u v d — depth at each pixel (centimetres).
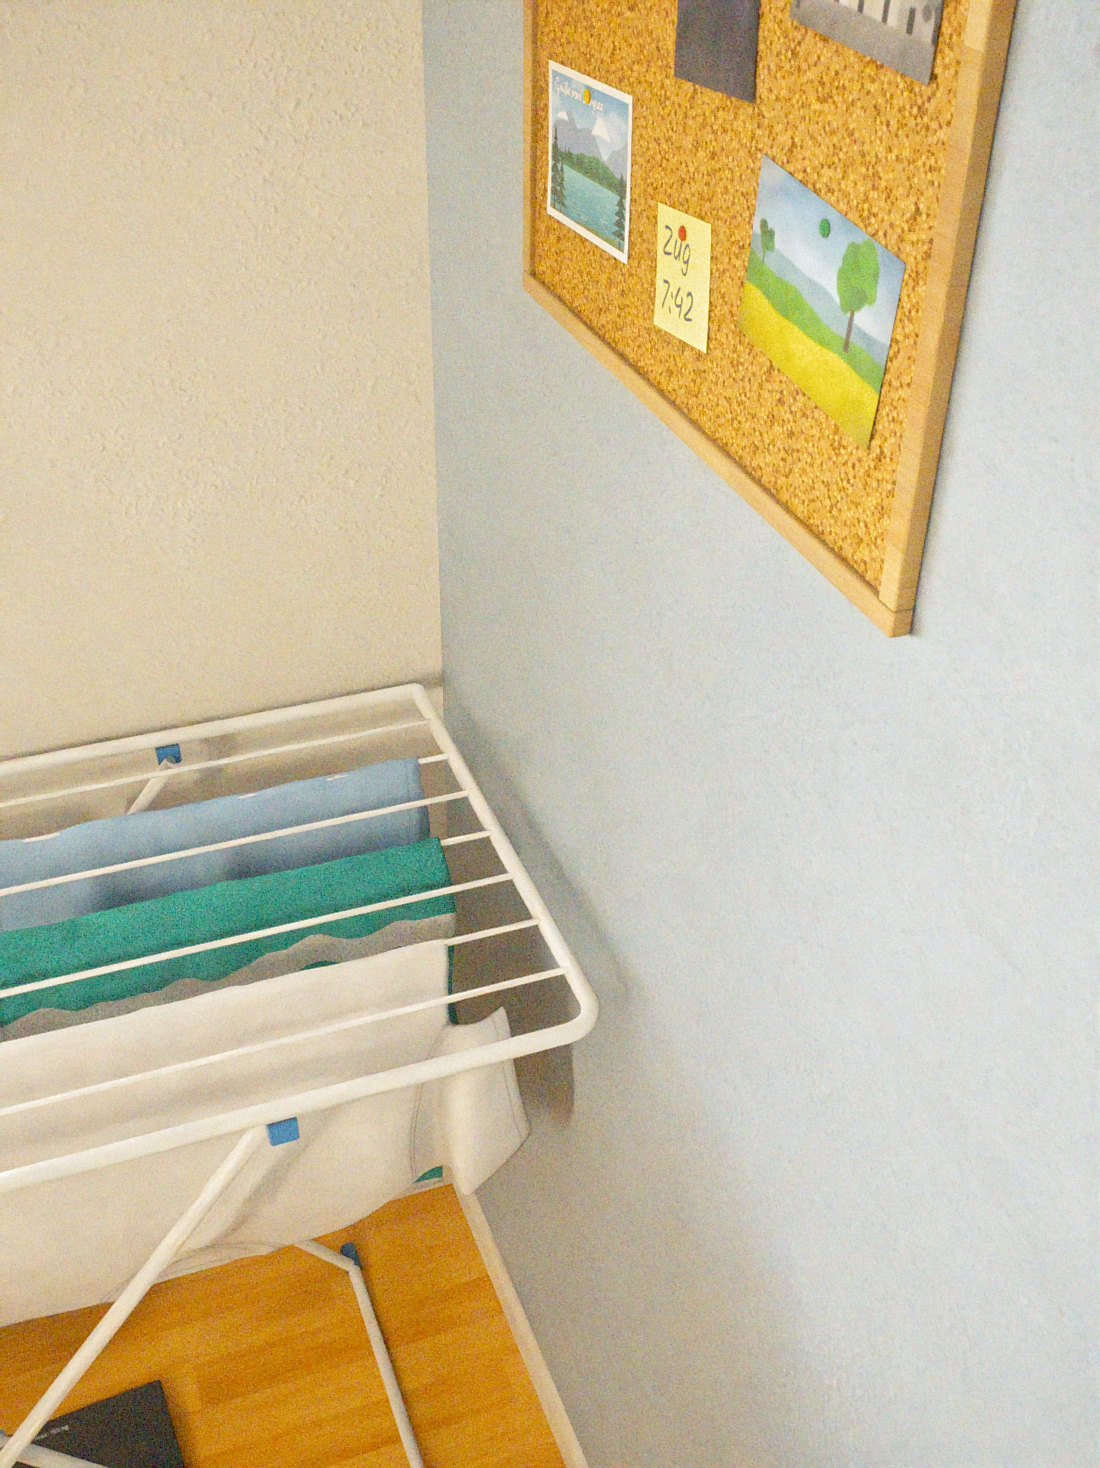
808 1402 116.2
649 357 104.4
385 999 136.4
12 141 132.8
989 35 64.7
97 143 135.3
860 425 80.5
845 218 78.2
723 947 114.6
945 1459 96.6
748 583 98.9
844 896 94.8
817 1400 114.4
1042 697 72.1
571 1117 163.2
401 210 147.9
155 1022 128.8
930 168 70.8
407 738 182.0
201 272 144.5
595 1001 130.8
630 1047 139.9
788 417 87.9
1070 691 70.1
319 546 164.3
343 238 147.4
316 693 174.1
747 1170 118.7
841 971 97.1
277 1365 202.7
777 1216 114.8
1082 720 69.6
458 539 161.2
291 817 154.7
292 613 167.5
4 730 162.9
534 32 112.0
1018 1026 79.4
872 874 90.9
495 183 129.3
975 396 72.5
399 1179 147.7
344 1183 144.5
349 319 152.0
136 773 171.4
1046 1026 77.0
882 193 74.8
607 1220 157.9
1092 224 62.9
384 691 168.4
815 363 83.6
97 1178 134.1
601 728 130.7
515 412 135.9
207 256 143.9
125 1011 141.8
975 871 80.4
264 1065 135.3
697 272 95.0
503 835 148.5
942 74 68.7
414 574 170.2
